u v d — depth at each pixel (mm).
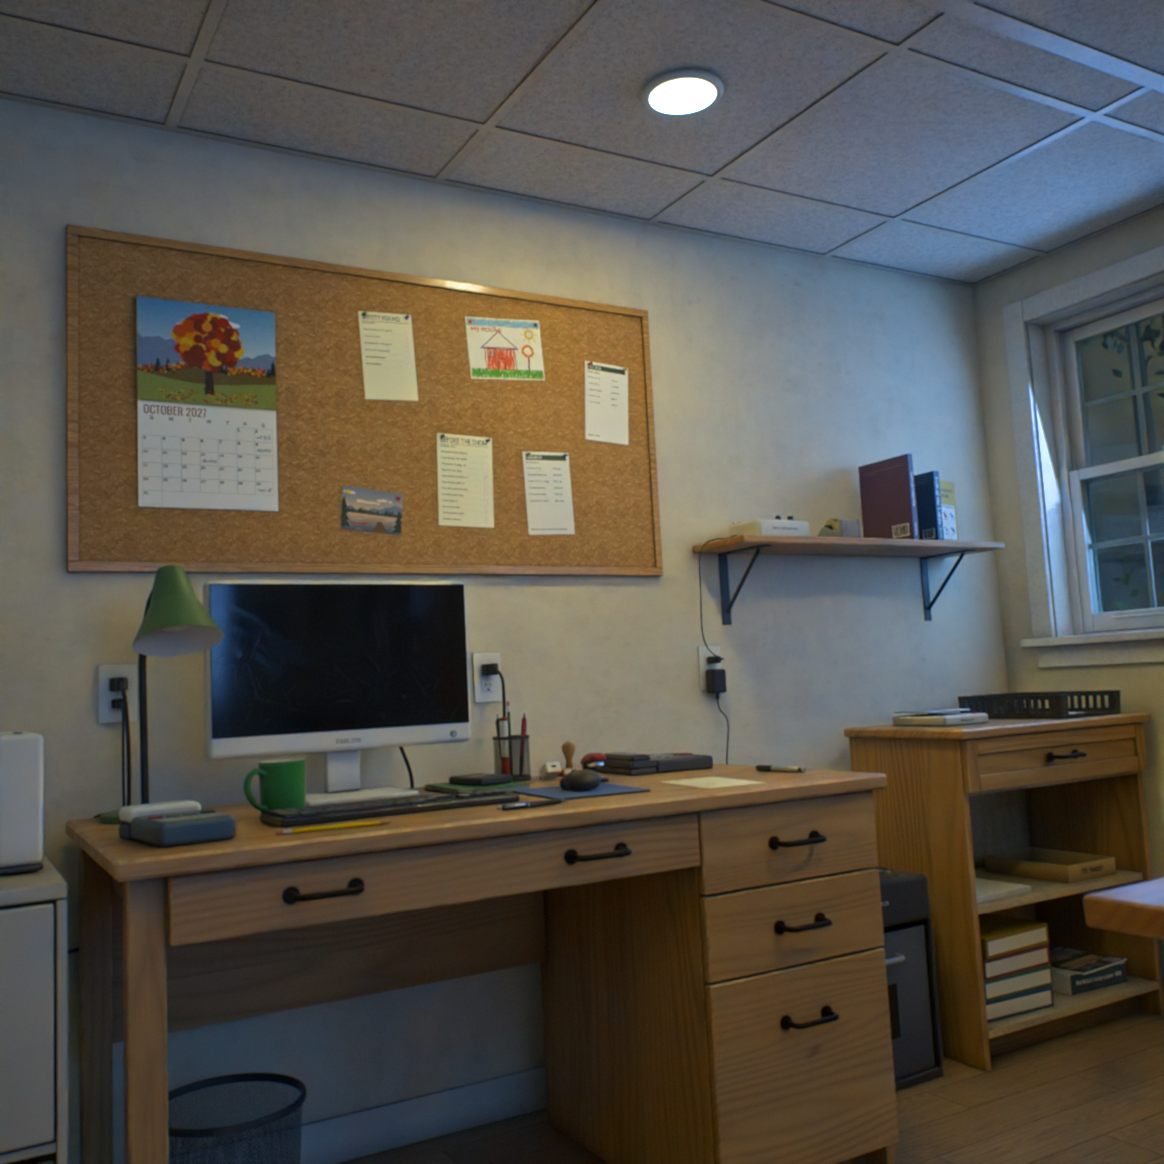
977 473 3502
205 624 1878
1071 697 3154
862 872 2129
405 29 2048
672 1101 2023
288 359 2422
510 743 2408
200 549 2284
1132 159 2732
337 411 2464
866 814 2150
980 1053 2629
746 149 2580
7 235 2181
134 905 1509
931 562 3355
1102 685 3176
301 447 2414
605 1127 2225
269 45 2077
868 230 3090
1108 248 3170
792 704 3026
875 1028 2100
